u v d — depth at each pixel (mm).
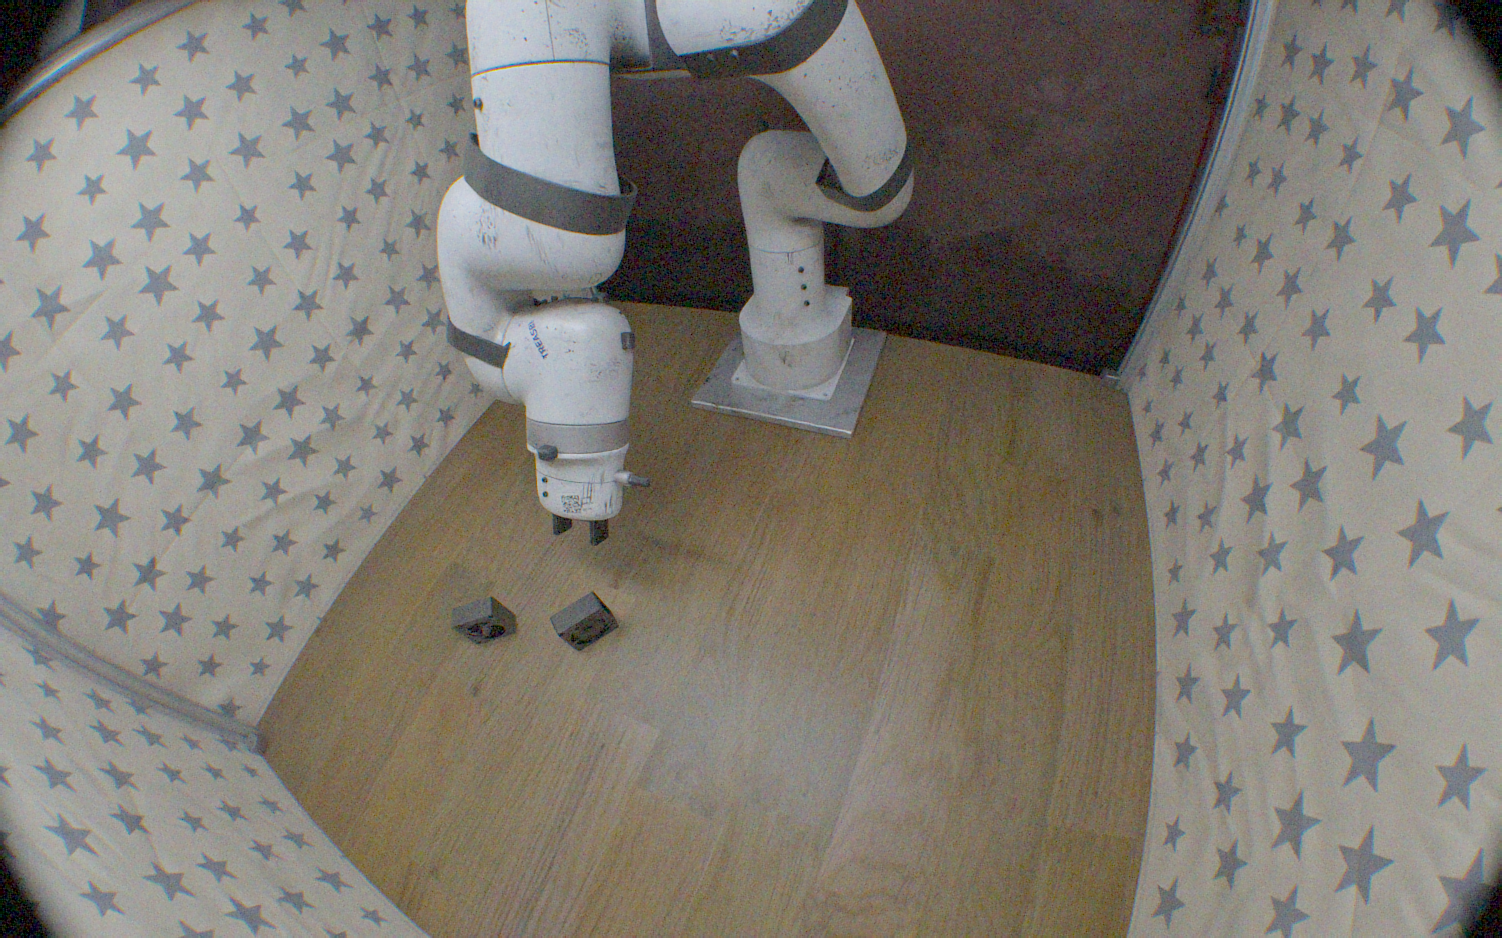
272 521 386
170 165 202
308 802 324
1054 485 472
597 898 287
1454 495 96
